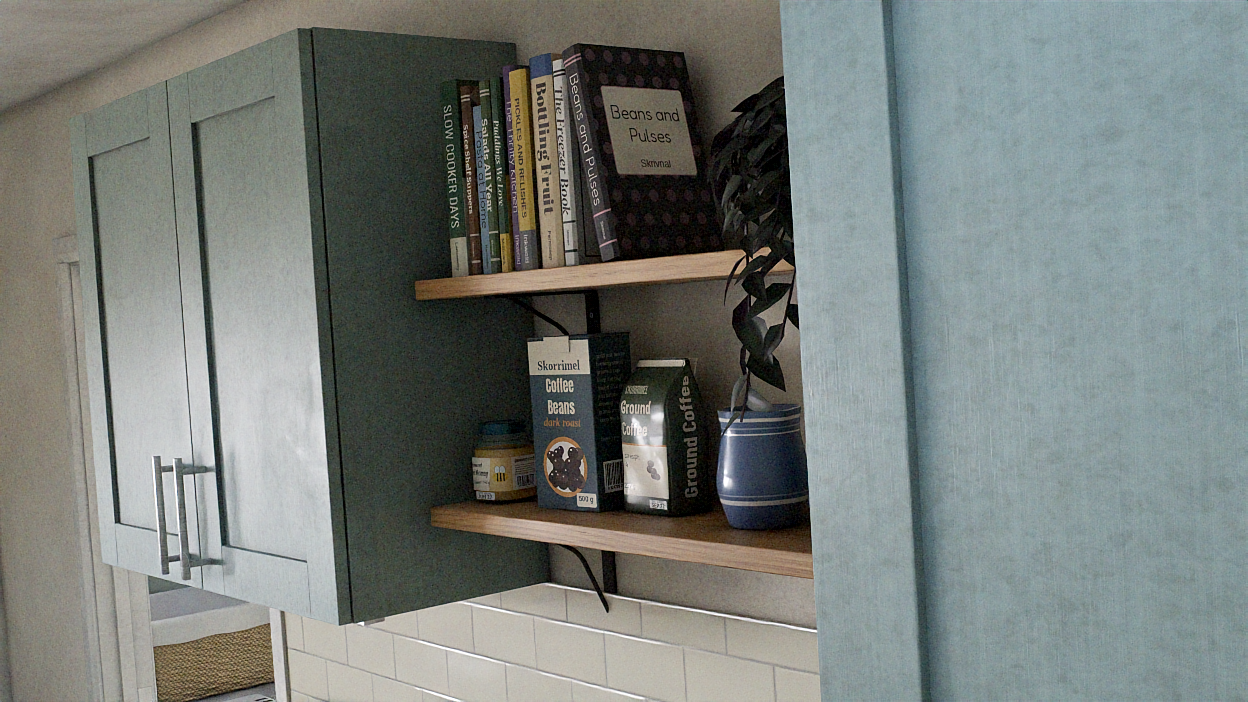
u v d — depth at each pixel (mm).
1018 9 674
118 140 2154
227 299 1925
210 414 1972
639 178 1549
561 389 1679
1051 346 674
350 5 2237
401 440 1796
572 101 1546
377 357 1775
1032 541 689
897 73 731
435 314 1831
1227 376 609
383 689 2289
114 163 2192
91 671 3277
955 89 704
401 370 1797
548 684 1951
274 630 2550
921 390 733
